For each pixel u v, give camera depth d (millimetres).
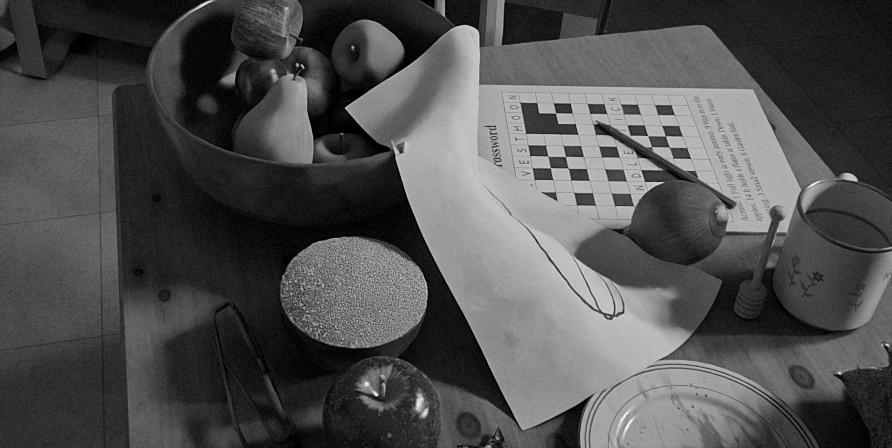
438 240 814
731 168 1009
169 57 965
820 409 797
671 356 835
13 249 1969
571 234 937
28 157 2178
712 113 1077
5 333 1811
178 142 868
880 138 2259
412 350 836
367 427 694
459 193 827
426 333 850
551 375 795
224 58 1035
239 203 868
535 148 1030
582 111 1077
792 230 843
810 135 2265
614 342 807
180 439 769
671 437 767
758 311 862
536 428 780
